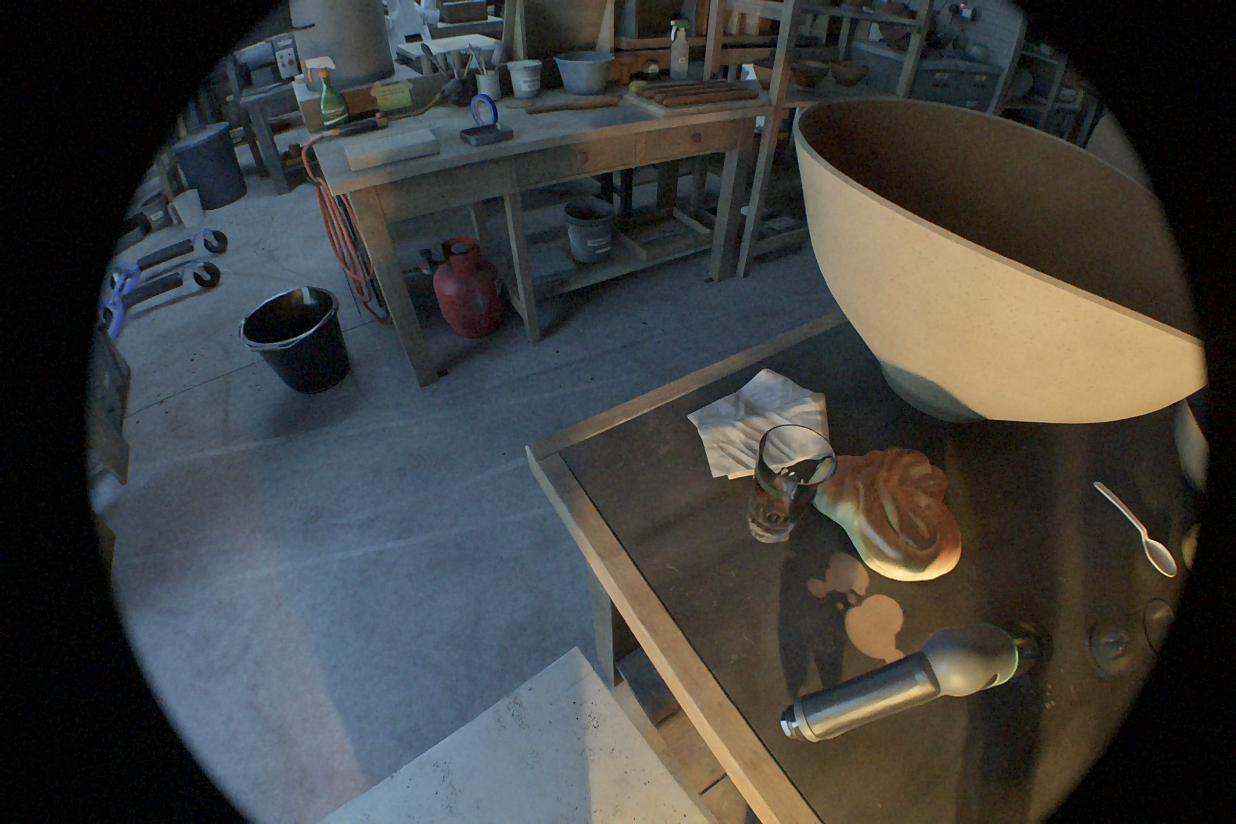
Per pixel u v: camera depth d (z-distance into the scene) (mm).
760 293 2161
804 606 425
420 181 1247
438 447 1502
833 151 572
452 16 3166
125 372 1606
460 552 1269
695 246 2096
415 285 2107
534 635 1134
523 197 2199
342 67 1515
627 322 1976
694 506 491
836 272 459
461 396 1655
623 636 838
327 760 916
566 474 510
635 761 369
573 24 1735
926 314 378
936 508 438
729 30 2089
